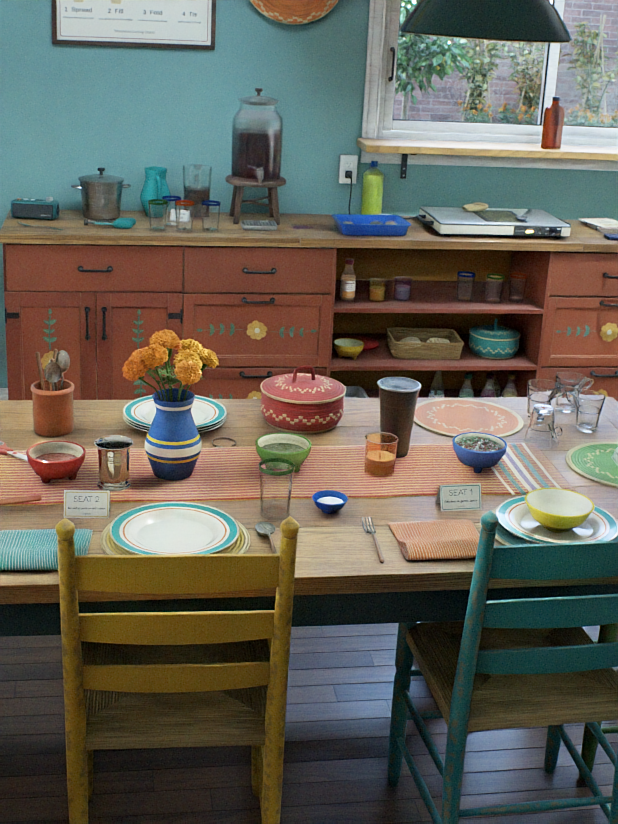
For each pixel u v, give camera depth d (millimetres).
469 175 5053
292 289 4606
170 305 4552
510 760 2959
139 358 2506
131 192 4855
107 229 4499
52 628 2262
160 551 2256
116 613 2126
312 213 5004
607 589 2430
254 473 2687
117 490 2555
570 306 4813
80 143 4756
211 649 2529
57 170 4778
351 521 2478
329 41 4771
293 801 2771
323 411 2916
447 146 4808
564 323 4844
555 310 4809
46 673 3223
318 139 4901
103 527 2392
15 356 4525
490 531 2151
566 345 4879
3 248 4399
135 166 4822
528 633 2655
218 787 2805
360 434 2956
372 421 3047
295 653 3387
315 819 2714
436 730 3066
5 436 2825
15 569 2192
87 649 2521
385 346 5038
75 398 4629
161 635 2138
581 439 2999
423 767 2917
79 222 4599
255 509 2510
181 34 4671
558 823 2738
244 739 2289
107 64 4668
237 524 2378
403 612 2372
